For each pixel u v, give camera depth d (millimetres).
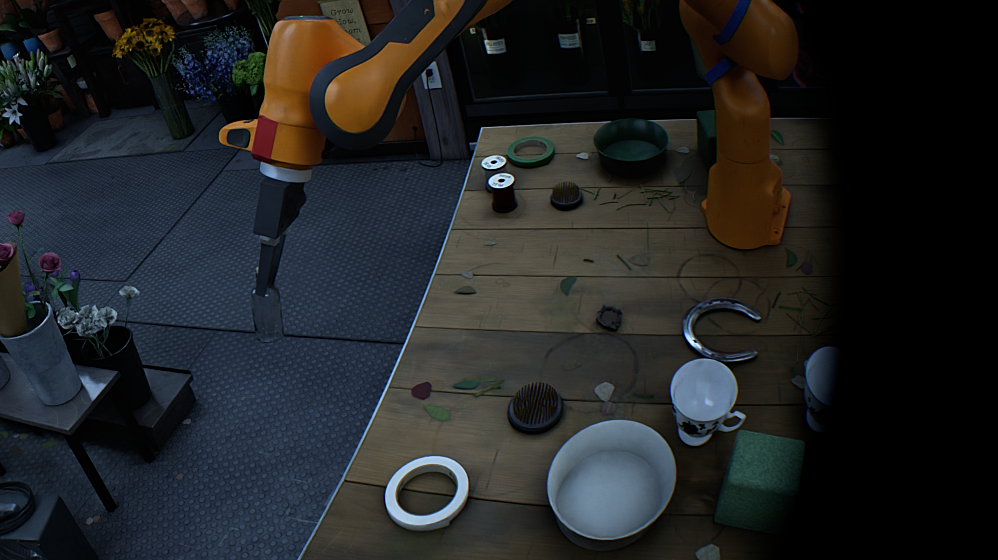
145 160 4490
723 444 530
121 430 2516
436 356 943
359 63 718
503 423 781
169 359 2746
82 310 2282
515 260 1013
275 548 1797
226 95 4001
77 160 4993
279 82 846
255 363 2504
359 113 722
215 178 3871
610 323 786
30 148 5668
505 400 809
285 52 832
